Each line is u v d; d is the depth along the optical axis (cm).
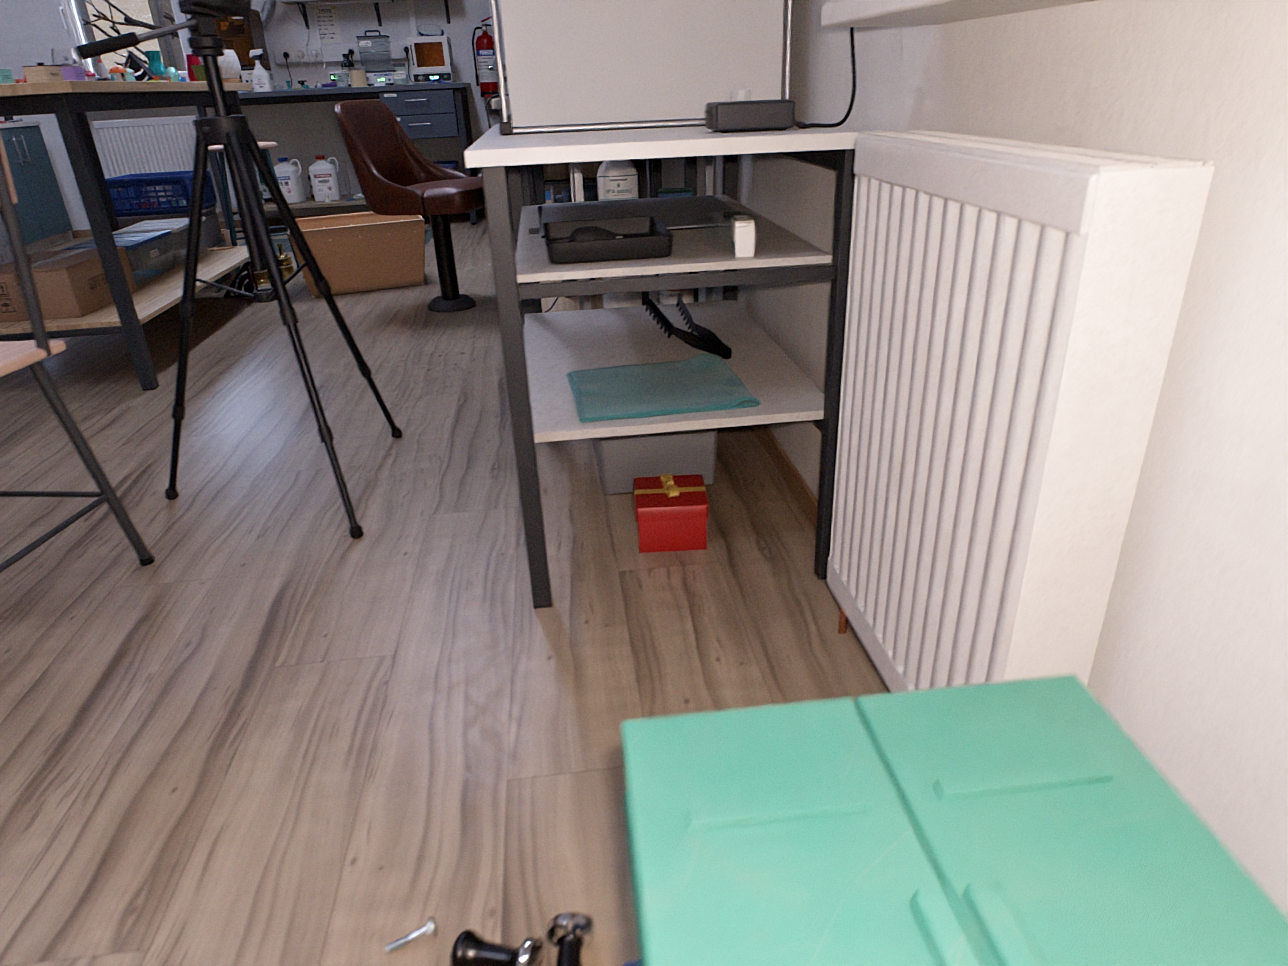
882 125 118.3
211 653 136.2
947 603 84.3
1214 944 36.7
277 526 175.9
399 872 96.4
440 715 120.7
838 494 116.0
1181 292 60.1
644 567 155.6
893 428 94.3
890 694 52.6
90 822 104.6
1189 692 67.3
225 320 343.9
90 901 94.1
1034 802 44.4
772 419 137.9
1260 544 59.0
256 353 296.9
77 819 105.1
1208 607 64.5
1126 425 64.5
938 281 79.9
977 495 76.0
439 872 96.3
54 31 531.5
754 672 126.8
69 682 130.5
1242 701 61.8
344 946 88.2
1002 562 73.4
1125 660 75.2
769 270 124.4
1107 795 44.6
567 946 83.4
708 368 157.3
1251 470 59.2
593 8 136.2
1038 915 38.4
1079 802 44.3
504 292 120.0
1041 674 75.0
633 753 48.9
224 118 154.9
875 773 46.7
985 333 72.0
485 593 149.5
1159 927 37.6
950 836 42.6
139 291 297.0
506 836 100.6
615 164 216.5
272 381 266.6
